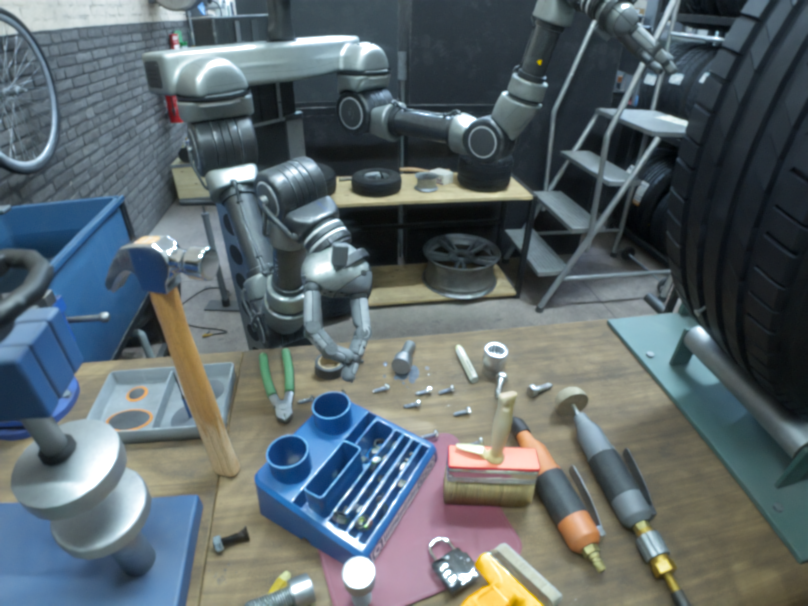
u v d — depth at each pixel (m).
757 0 0.361
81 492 0.302
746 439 0.582
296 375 0.707
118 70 2.748
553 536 0.487
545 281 2.712
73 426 0.350
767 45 0.342
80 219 1.572
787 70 0.324
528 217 2.265
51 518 0.297
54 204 1.522
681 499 0.520
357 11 2.029
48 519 0.298
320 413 0.574
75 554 0.330
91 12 2.357
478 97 2.346
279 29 0.901
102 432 0.347
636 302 2.530
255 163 0.886
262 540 0.480
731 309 0.437
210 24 0.898
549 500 0.497
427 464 0.537
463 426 0.625
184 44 4.015
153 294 0.392
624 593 0.430
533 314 2.419
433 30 2.126
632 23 0.679
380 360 0.740
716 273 0.439
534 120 2.460
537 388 0.670
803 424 0.491
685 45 2.482
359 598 0.403
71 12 2.141
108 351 1.424
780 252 0.349
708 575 0.438
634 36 0.692
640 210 2.867
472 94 2.333
